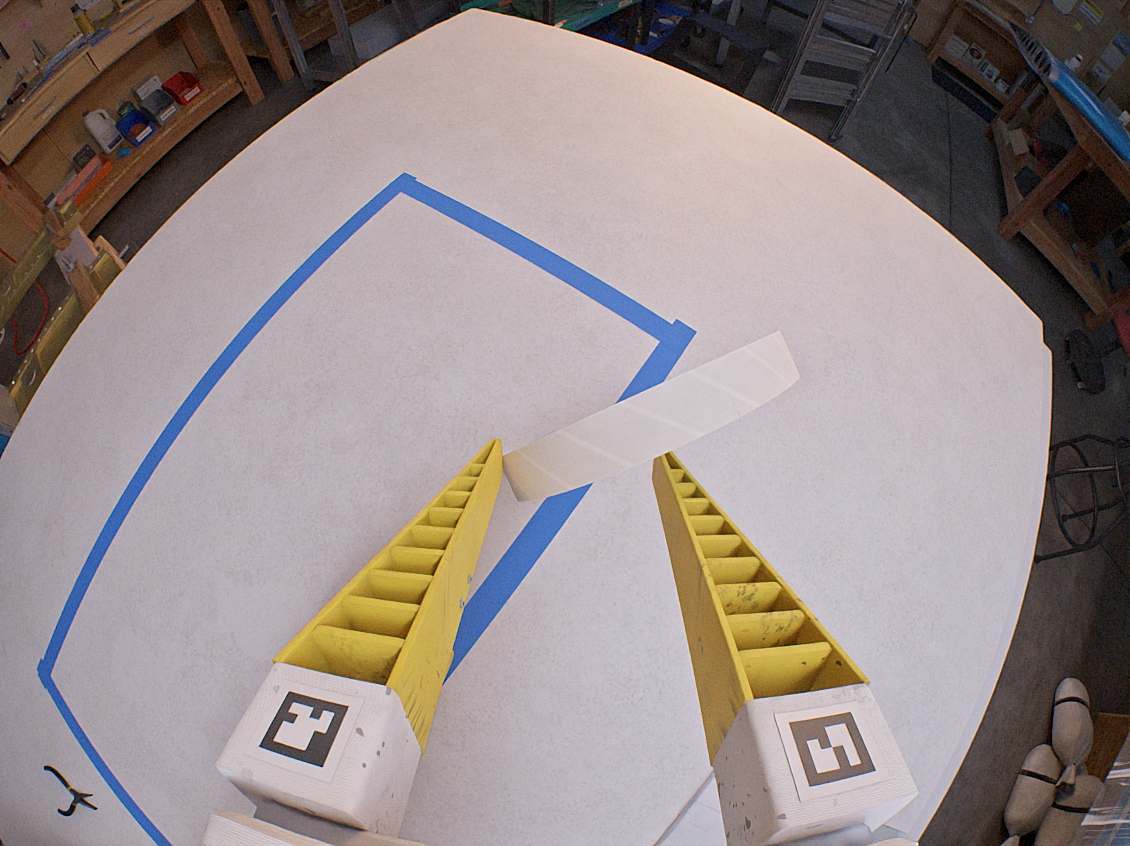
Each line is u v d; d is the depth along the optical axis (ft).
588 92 1.952
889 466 1.367
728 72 6.395
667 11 6.235
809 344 1.506
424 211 1.637
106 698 0.961
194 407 1.344
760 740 0.173
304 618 1.151
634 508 1.299
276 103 5.868
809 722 0.175
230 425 1.330
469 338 1.457
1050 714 3.036
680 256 1.602
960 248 1.782
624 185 1.716
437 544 0.351
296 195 1.676
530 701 1.113
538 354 1.446
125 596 1.103
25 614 0.997
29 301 4.533
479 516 0.415
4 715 0.793
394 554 0.320
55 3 2.124
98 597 1.085
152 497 1.229
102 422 1.304
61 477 1.214
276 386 1.381
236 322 1.460
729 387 0.415
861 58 4.288
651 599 1.216
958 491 1.343
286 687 0.189
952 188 5.924
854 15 3.626
